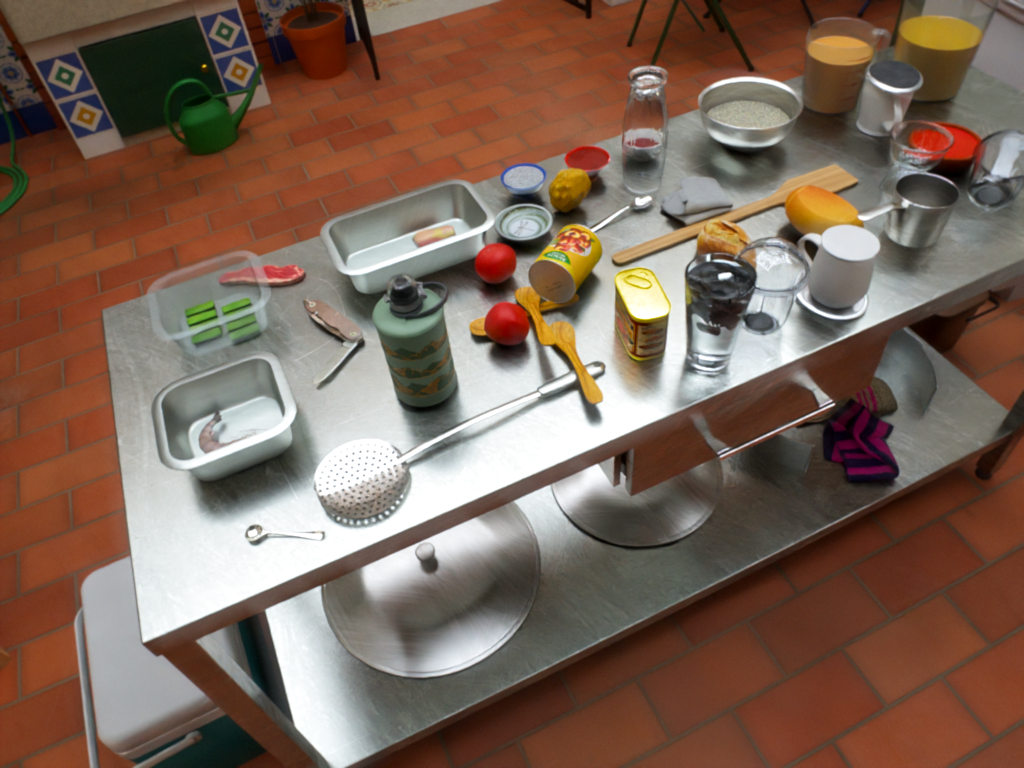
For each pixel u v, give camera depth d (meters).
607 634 1.465
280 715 1.146
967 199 1.222
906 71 1.305
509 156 2.983
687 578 1.528
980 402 1.753
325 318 1.132
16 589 1.869
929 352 1.868
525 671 1.431
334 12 3.525
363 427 1.012
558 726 1.547
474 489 0.931
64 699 1.671
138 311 1.214
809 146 1.360
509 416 1.003
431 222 1.290
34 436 2.208
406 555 1.569
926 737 1.470
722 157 1.359
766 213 1.241
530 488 0.956
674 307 1.113
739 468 1.691
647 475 1.072
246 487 0.962
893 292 1.095
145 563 0.900
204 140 3.150
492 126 3.146
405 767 1.519
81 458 2.137
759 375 1.013
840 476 1.654
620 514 1.609
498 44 3.654
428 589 1.516
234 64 3.270
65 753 1.591
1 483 2.100
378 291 1.187
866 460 1.663
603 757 1.500
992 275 1.109
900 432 1.717
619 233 1.239
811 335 1.052
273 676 1.638
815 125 1.404
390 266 1.157
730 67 3.311
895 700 1.521
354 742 1.370
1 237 2.924
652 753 1.497
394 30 3.867
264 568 0.882
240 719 1.046
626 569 1.553
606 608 1.500
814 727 1.502
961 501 1.807
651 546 1.582
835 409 1.756
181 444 0.985
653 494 1.625
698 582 1.520
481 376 1.055
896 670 1.560
